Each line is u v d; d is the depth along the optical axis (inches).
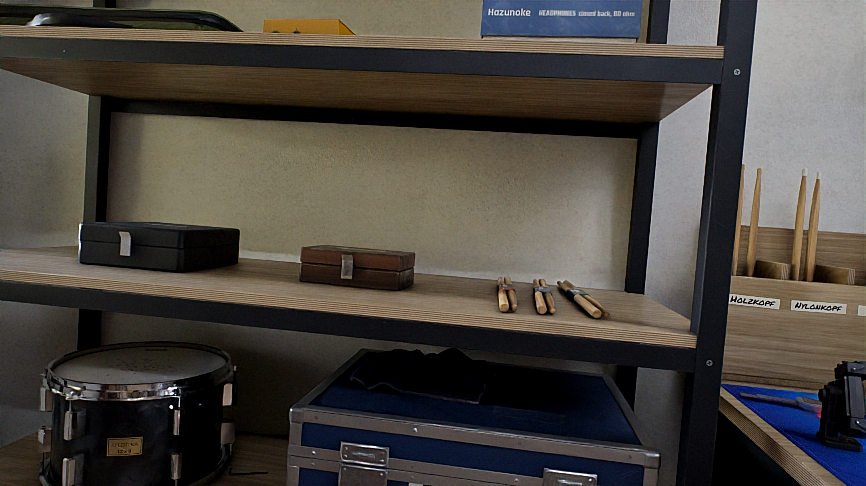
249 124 52.12
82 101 54.42
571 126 47.63
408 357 40.54
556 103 41.38
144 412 38.45
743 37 28.06
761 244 45.77
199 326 53.49
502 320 30.29
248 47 31.73
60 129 54.85
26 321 56.08
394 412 34.05
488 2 32.80
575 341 29.75
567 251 48.48
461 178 49.55
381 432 32.78
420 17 49.58
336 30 34.06
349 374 41.24
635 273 46.24
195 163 53.00
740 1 28.03
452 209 49.75
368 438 32.90
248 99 48.75
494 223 49.27
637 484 30.85
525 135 48.65
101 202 53.46
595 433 32.99
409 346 50.70
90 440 37.86
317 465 33.30
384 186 50.54
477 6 48.86
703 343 28.81
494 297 37.75
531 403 37.64
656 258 47.47
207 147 52.78
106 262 39.14
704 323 28.77
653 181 45.80
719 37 29.10
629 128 46.98
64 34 33.34
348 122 50.32
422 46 30.40
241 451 48.57
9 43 33.83
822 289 40.70
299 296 32.22
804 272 44.21
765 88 45.84
